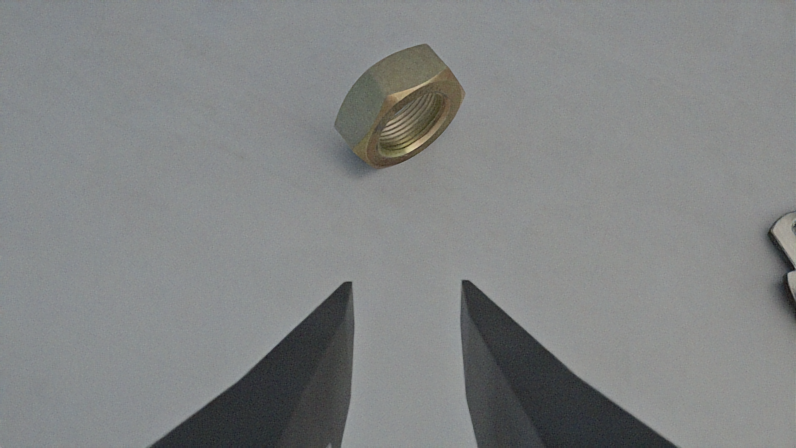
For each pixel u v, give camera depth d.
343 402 0.112
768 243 0.241
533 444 0.080
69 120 0.241
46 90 0.246
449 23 0.282
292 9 0.278
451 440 0.197
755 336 0.222
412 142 0.240
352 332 0.123
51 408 0.191
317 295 0.216
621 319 0.221
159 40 0.263
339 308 0.112
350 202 0.234
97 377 0.197
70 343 0.201
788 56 0.290
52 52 0.255
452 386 0.205
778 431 0.207
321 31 0.273
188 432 0.079
